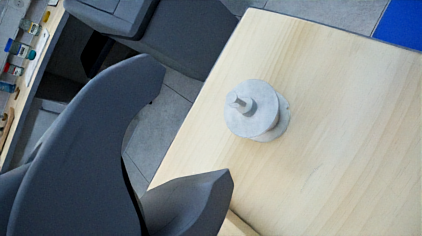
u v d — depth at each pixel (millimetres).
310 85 263
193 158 341
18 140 1085
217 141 323
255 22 332
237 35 346
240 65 330
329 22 1004
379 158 203
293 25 293
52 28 1007
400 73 207
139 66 117
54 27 983
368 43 232
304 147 251
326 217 219
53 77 1471
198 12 926
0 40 1213
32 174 63
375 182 201
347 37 247
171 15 841
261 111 247
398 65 210
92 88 88
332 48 256
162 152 1456
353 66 237
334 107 241
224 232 254
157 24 813
